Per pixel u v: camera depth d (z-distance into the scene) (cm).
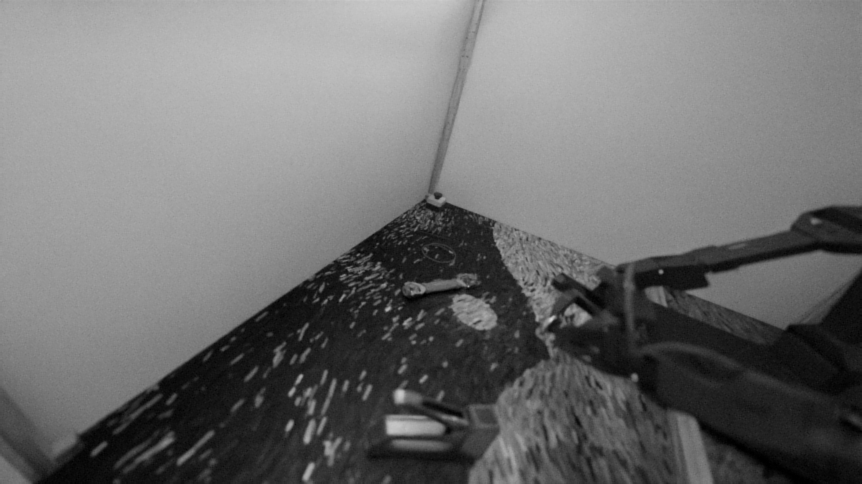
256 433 51.1
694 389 33.0
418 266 95.3
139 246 45.5
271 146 58.3
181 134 44.2
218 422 52.2
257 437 50.5
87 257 40.6
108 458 46.7
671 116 83.3
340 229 91.1
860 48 62.2
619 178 95.0
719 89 76.2
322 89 63.3
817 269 74.3
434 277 91.0
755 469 51.1
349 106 72.5
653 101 84.8
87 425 49.8
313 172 71.1
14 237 34.1
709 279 87.9
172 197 46.7
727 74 74.7
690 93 79.7
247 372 60.5
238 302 67.5
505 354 68.3
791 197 73.7
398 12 73.8
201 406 54.3
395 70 82.3
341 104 69.9
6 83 29.5
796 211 73.8
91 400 48.7
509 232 118.7
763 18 68.9
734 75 74.0
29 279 36.6
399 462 48.7
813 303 76.3
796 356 56.2
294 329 70.6
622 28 84.6
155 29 37.1
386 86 81.7
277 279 75.7
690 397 33.0
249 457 48.0
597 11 87.0
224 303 64.2
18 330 37.6
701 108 79.2
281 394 57.1
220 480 45.2
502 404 58.1
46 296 38.6
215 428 51.3
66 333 42.1
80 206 37.9
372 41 70.2
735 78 74.0
